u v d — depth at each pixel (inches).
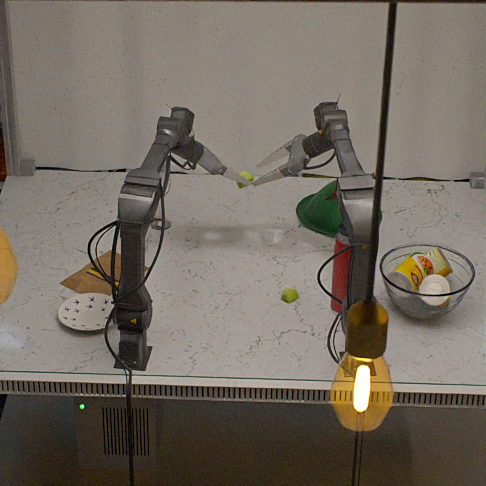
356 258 122.62
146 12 147.73
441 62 150.38
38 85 153.44
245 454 151.25
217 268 141.79
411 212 151.85
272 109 153.70
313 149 133.14
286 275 140.89
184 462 149.99
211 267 141.92
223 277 140.40
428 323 134.17
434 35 148.84
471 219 150.80
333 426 155.50
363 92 152.22
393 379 126.63
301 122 155.14
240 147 156.56
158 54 150.50
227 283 139.49
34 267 141.40
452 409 158.39
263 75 151.36
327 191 148.18
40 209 151.14
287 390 125.85
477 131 155.11
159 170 125.38
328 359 129.03
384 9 147.27
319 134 132.61
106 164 158.37
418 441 153.55
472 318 135.00
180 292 138.00
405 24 147.90
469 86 151.70
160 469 148.98
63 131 156.29
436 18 147.73
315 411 157.70
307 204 152.62
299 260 143.31
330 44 149.52
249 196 154.23
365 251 122.49
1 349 129.54
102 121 155.30
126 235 121.89
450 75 150.97
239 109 153.97
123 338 125.79
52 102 154.51
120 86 153.33
